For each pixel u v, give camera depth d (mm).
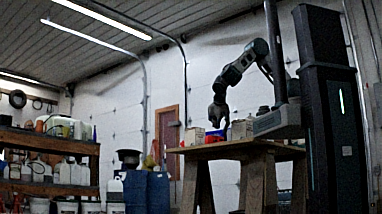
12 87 8902
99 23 6272
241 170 2358
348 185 1035
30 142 4028
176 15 6095
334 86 1128
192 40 6701
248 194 1581
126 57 7900
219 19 6263
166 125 6753
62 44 7080
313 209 1042
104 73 8490
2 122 3998
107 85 8381
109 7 5304
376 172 3878
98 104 8402
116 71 8255
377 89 4021
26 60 7784
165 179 5755
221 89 1484
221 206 5393
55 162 8689
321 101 1095
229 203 5305
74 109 9207
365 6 4436
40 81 8690
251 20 5824
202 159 1855
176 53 6934
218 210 5414
